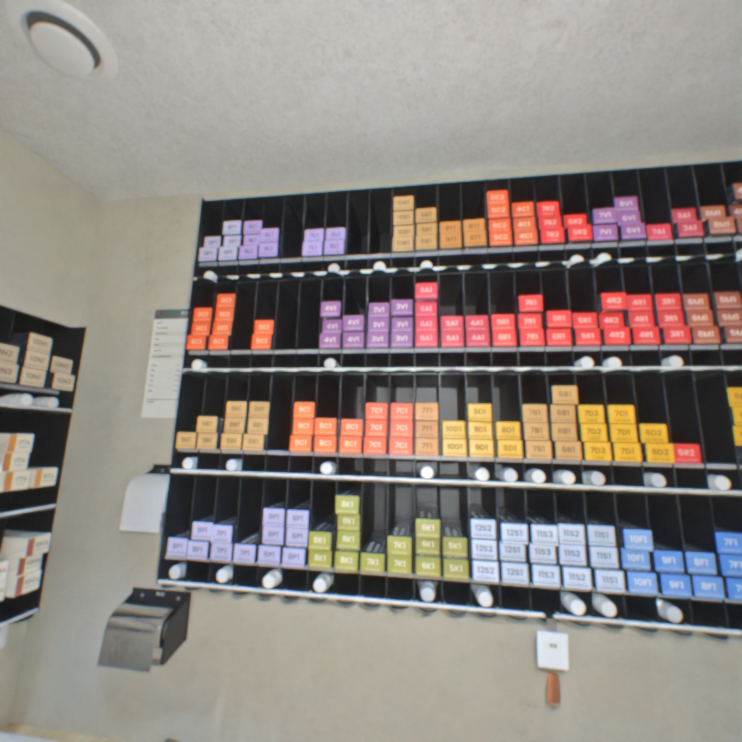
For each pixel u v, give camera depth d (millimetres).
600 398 630
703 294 628
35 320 768
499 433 631
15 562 682
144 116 781
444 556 607
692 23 585
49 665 843
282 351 716
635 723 670
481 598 587
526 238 677
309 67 669
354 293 797
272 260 756
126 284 1003
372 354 726
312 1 568
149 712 793
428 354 714
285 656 775
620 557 570
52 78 702
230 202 805
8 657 829
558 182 698
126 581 853
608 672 690
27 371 701
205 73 685
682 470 627
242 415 702
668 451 578
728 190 646
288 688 763
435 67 663
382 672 744
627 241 658
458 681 722
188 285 974
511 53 636
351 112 759
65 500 912
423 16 584
